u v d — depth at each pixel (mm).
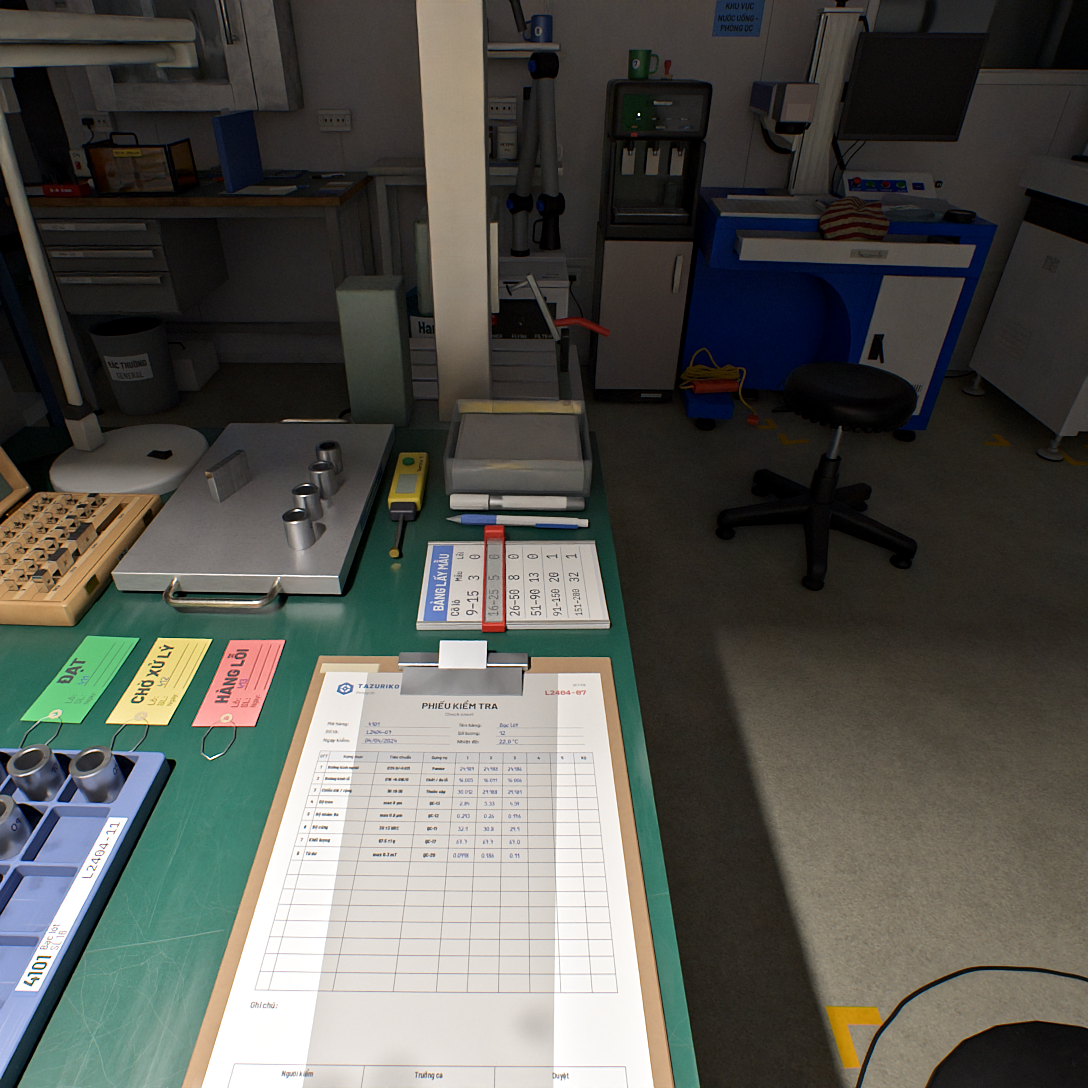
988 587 1928
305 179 2654
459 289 879
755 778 1423
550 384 1076
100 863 409
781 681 1642
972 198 2835
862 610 1849
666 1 2501
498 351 1202
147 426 879
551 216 2422
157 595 635
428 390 1057
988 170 2777
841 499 2095
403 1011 357
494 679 542
